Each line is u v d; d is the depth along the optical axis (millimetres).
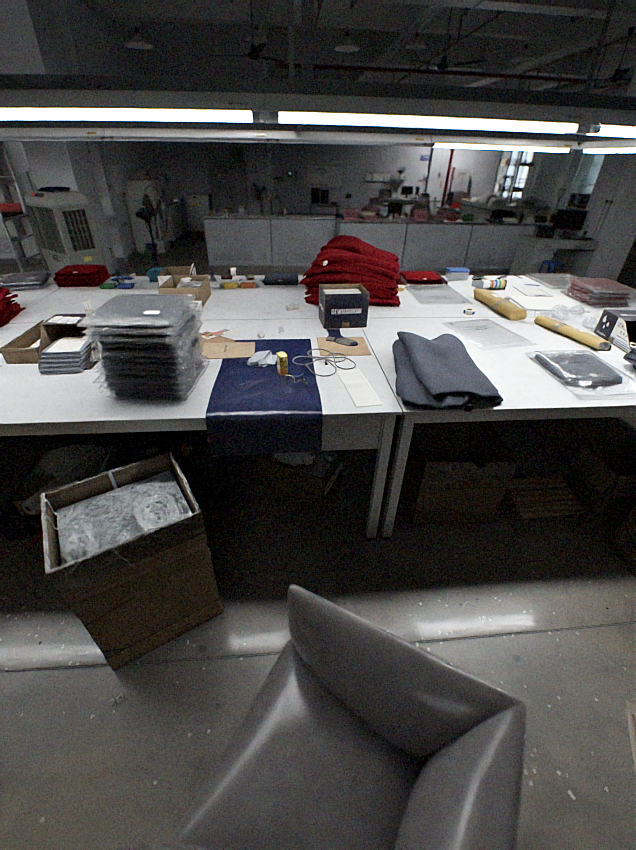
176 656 1660
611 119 1371
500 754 838
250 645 1706
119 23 7255
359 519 2322
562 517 2358
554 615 1838
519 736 862
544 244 6633
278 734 1048
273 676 1208
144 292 3087
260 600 1883
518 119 1336
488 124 1383
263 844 876
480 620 1815
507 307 2687
